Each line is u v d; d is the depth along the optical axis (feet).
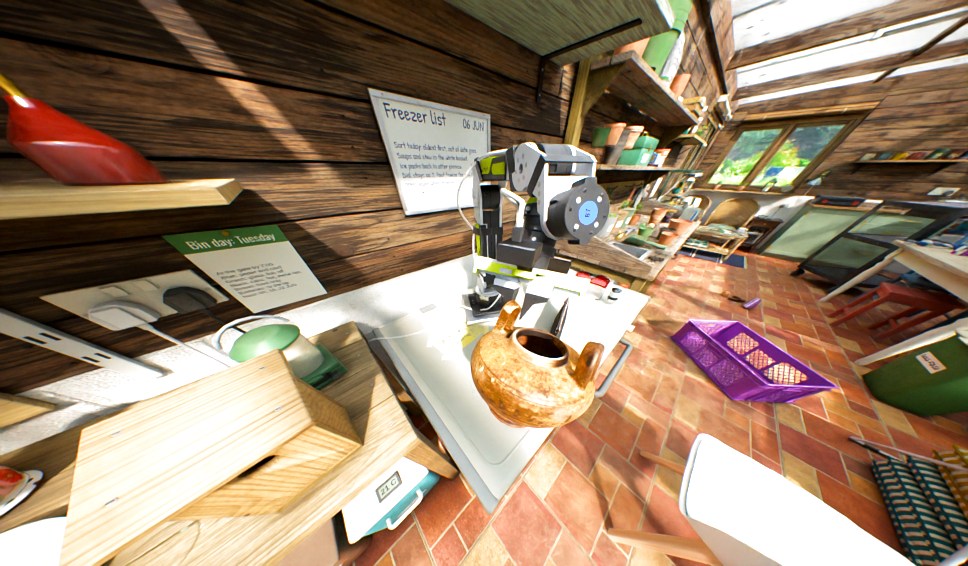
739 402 3.971
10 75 0.712
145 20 0.803
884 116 7.773
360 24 1.157
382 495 2.010
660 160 4.635
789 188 9.770
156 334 1.246
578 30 1.587
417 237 2.088
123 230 1.001
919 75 7.088
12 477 0.903
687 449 3.294
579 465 3.102
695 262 9.967
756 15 4.238
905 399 3.801
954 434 3.524
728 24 4.271
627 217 4.714
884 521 2.637
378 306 2.198
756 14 4.211
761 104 9.438
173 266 1.156
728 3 3.792
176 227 1.098
